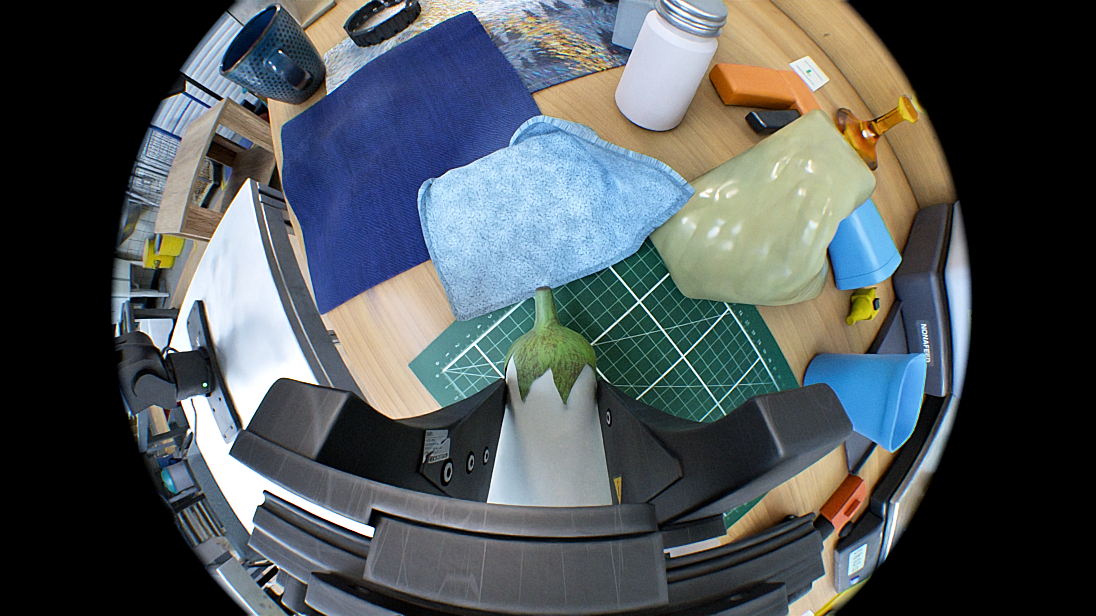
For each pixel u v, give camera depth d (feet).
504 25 0.617
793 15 0.545
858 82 0.506
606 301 0.585
